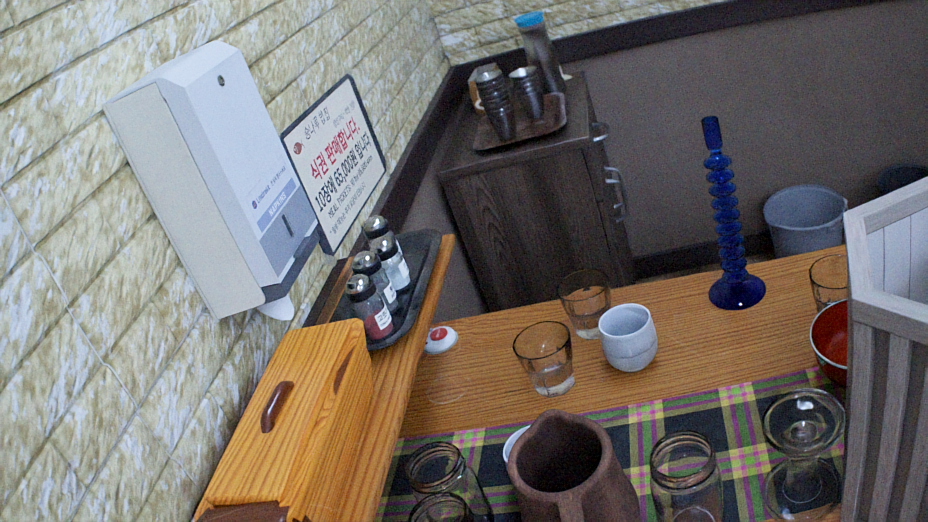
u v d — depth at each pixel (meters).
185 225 0.751
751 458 0.787
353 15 1.458
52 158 0.606
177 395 0.728
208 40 0.914
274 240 0.779
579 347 1.092
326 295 1.079
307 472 0.615
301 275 1.053
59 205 0.606
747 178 2.198
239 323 0.883
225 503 0.602
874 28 1.833
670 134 2.165
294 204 0.838
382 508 0.931
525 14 1.871
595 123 1.928
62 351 0.578
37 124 0.587
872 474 0.595
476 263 1.851
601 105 2.151
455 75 2.117
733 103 2.070
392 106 1.591
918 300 0.640
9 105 0.559
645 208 2.321
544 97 1.892
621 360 0.973
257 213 0.755
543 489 0.762
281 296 0.791
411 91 1.745
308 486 0.606
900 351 0.483
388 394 0.815
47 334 0.572
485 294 1.900
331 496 0.652
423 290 0.948
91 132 0.666
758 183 2.201
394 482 0.969
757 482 0.753
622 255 1.935
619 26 1.985
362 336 0.794
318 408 0.683
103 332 0.638
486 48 2.109
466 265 1.890
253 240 0.749
